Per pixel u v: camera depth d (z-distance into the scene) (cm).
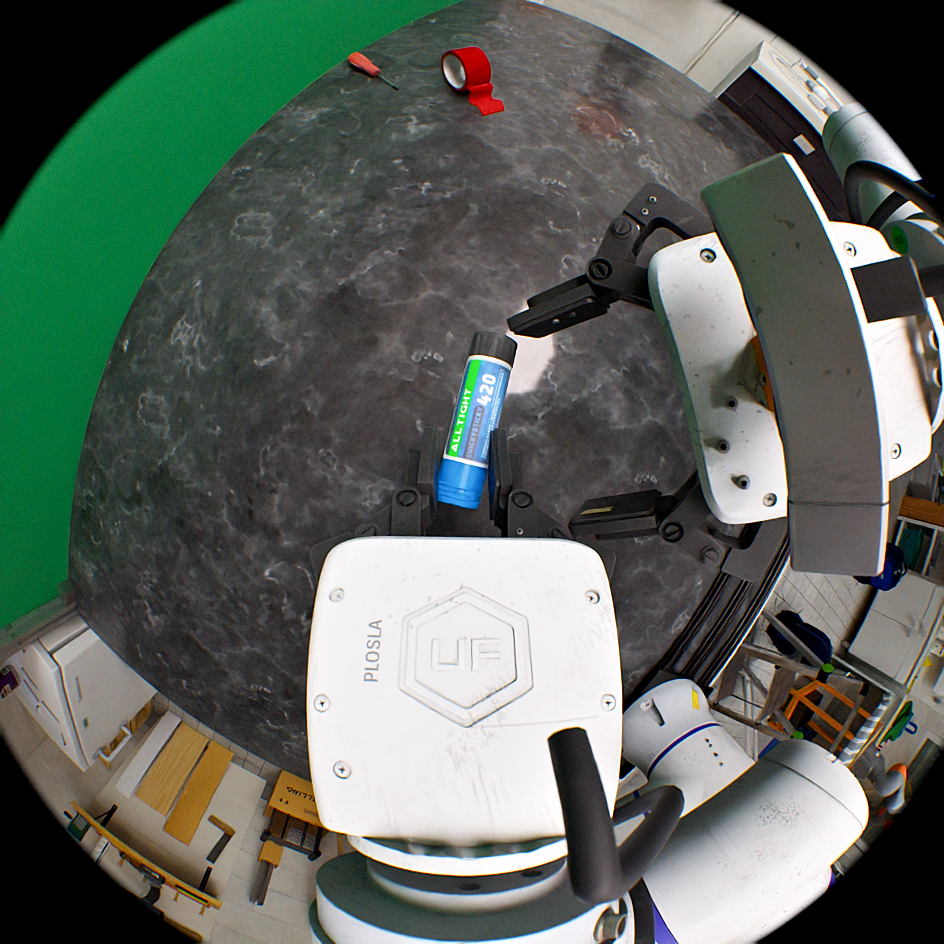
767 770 10.2
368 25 25.0
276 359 40.2
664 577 50.2
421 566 11.0
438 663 9.1
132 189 20.9
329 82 32.2
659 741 42.0
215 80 16.8
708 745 35.9
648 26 36.8
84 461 37.3
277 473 42.3
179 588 42.6
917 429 5.0
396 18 26.4
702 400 9.6
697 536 12.6
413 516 14.1
